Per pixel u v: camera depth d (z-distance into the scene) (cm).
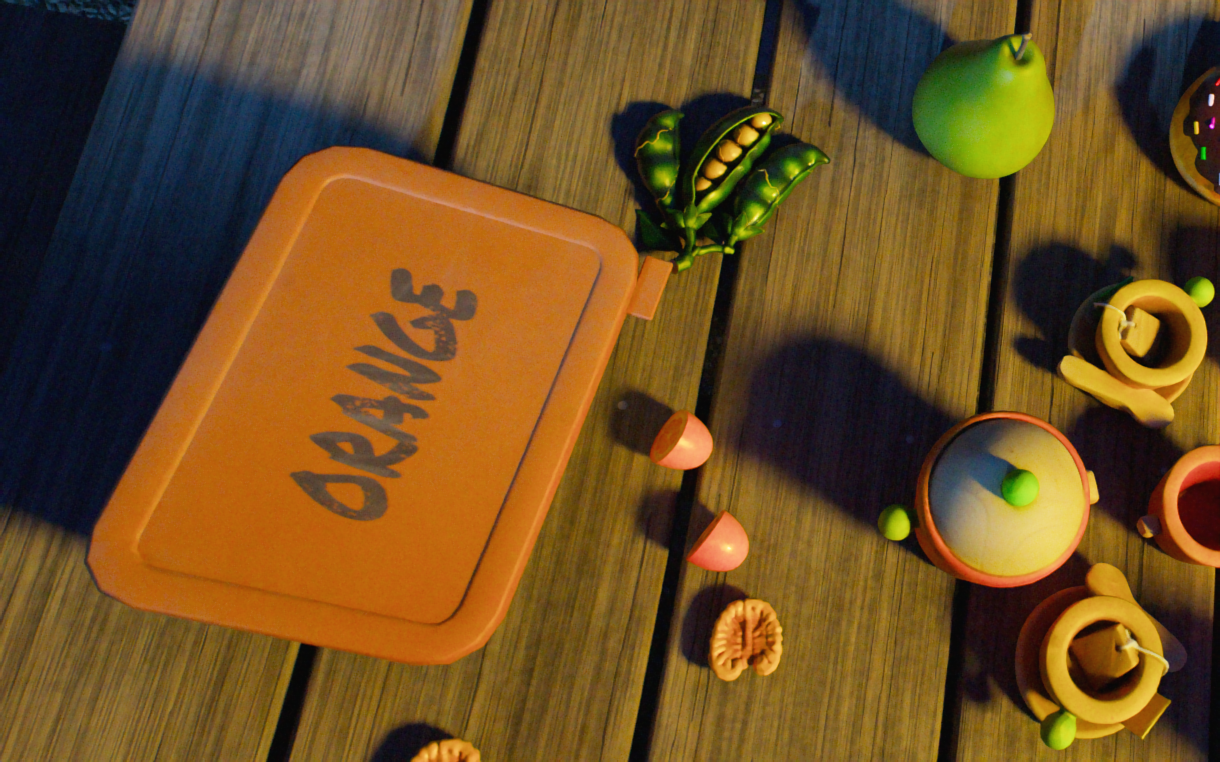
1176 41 73.6
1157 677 59.0
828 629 59.1
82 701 51.1
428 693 54.2
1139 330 64.1
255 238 50.9
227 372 49.5
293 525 48.6
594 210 61.6
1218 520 64.9
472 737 54.1
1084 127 70.3
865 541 60.7
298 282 51.0
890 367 63.4
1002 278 66.7
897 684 59.2
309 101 59.6
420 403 50.9
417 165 53.3
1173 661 61.5
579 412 52.3
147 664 52.0
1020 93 60.0
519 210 53.9
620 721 55.8
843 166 65.8
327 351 50.6
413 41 61.6
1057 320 66.6
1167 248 69.6
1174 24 73.9
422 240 52.7
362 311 51.3
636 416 59.5
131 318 55.2
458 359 51.7
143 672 51.9
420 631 48.6
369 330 51.2
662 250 61.2
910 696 59.3
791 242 63.8
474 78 61.9
